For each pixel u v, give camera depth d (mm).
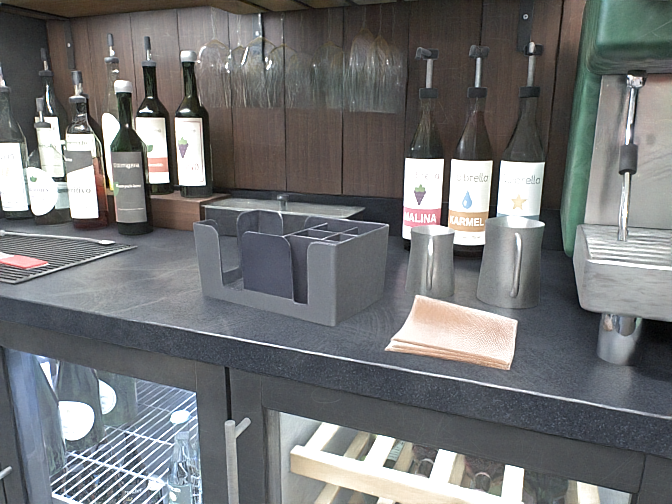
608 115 631
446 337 589
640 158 628
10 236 1086
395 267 894
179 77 1259
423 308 638
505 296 702
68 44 1350
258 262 673
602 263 488
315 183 1188
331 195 1176
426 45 1031
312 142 1168
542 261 939
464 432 541
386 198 1136
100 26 1312
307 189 1199
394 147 1101
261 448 649
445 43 1017
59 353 752
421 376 523
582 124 650
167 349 644
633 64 515
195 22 1210
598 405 465
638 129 622
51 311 708
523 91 862
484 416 508
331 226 770
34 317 724
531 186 874
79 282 801
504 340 577
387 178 1122
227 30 1184
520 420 495
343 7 1076
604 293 493
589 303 501
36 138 1387
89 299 726
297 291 707
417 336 592
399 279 827
